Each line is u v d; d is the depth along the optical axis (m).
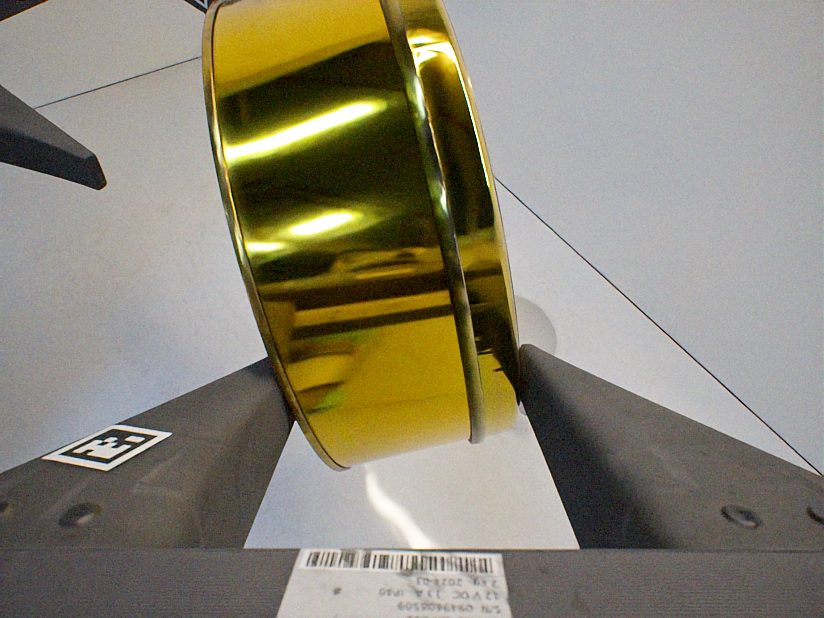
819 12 0.355
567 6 0.489
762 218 0.452
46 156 0.167
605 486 0.085
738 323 0.522
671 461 0.084
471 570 0.050
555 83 0.542
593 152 0.549
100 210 0.562
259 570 0.050
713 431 0.095
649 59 0.457
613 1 0.455
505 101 0.606
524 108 0.590
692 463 0.083
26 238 0.531
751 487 0.076
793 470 0.081
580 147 0.559
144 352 0.489
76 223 0.549
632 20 0.451
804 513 0.071
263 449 0.110
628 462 0.084
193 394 0.111
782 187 0.428
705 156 0.462
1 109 0.161
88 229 0.547
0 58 0.562
